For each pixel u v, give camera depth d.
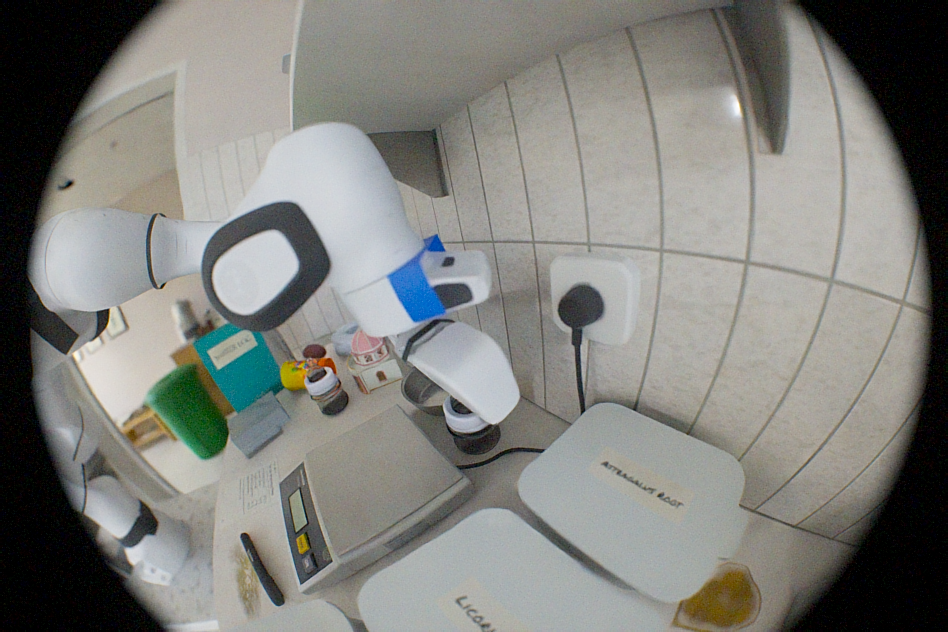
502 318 0.364
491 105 0.214
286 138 0.107
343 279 0.164
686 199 0.128
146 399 0.743
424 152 0.308
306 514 0.195
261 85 0.419
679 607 0.071
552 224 0.233
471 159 0.276
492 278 0.345
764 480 0.108
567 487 0.156
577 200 0.200
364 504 0.204
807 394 0.079
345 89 0.139
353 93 0.150
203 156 0.392
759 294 0.106
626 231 0.177
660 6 0.050
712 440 0.159
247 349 0.443
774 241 0.086
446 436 0.354
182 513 0.202
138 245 0.091
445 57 0.130
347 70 0.114
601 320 0.205
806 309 0.077
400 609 0.079
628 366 0.223
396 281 0.168
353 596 0.129
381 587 0.094
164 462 0.898
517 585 0.094
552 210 0.225
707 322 0.146
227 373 0.390
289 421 0.410
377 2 0.057
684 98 0.091
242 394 0.419
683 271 0.151
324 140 0.117
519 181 0.239
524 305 0.316
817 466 0.061
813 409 0.073
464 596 0.089
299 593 0.116
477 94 0.209
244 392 0.424
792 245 0.076
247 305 0.123
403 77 0.148
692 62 0.071
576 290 0.200
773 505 0.093
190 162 0.367
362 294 0.168
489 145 0.245
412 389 0.442
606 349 0.239
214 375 0.359
